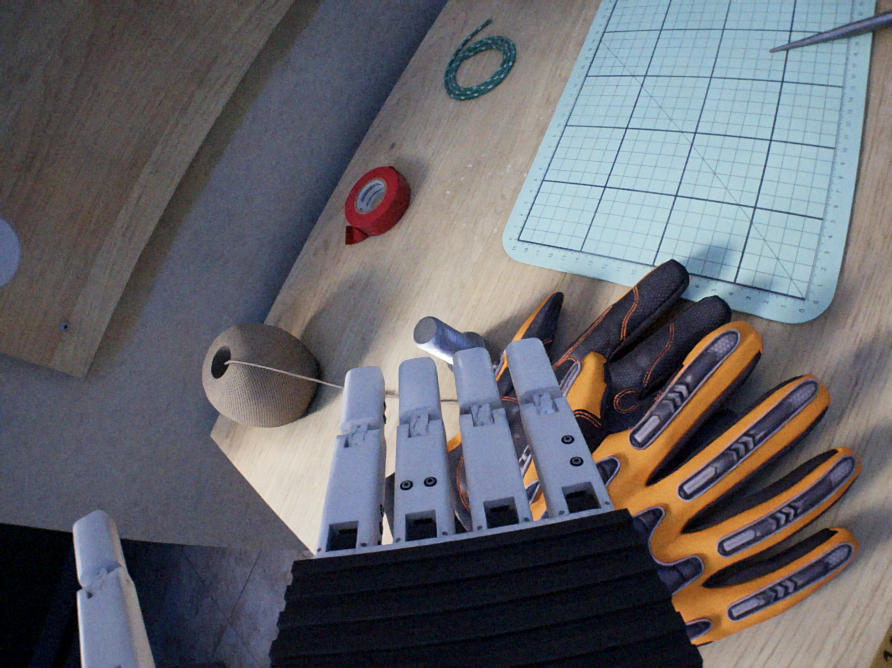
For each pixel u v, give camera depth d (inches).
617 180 13.06
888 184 9.15
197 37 14.66
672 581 7.95
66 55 12.00
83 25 12.03
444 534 4.66
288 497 15.78
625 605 3.11
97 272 14.77
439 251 15.83
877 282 8.79
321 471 15.37
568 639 2.96
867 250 9.08
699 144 12.05
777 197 10.50
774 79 11.38
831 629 7.23
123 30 12.92
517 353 7.08
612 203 12.92
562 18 16.63
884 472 7.67
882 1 10.27
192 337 18.70
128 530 18.58
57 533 77.94
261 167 18.69
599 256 12.61
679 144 12.38
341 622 3.38
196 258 17.92
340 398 15.99
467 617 3.33
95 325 15.17
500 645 3.07
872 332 8.59
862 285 8.96
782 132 10.87
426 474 5.40
